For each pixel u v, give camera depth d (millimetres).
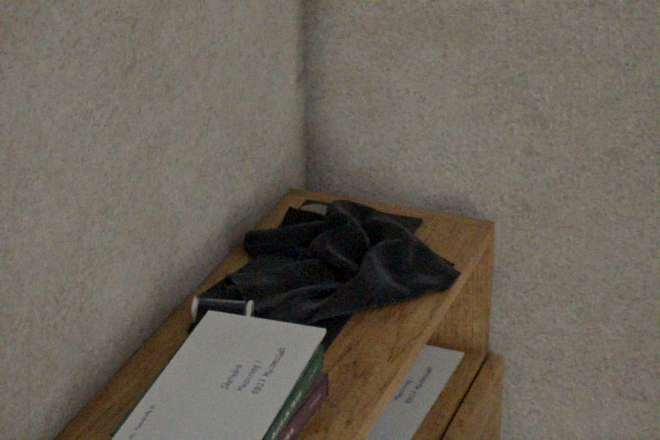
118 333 1436
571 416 1842
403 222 1712
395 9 1713
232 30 1569
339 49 1756
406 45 1725
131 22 1362
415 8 1704
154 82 1423
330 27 1749
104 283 1393
